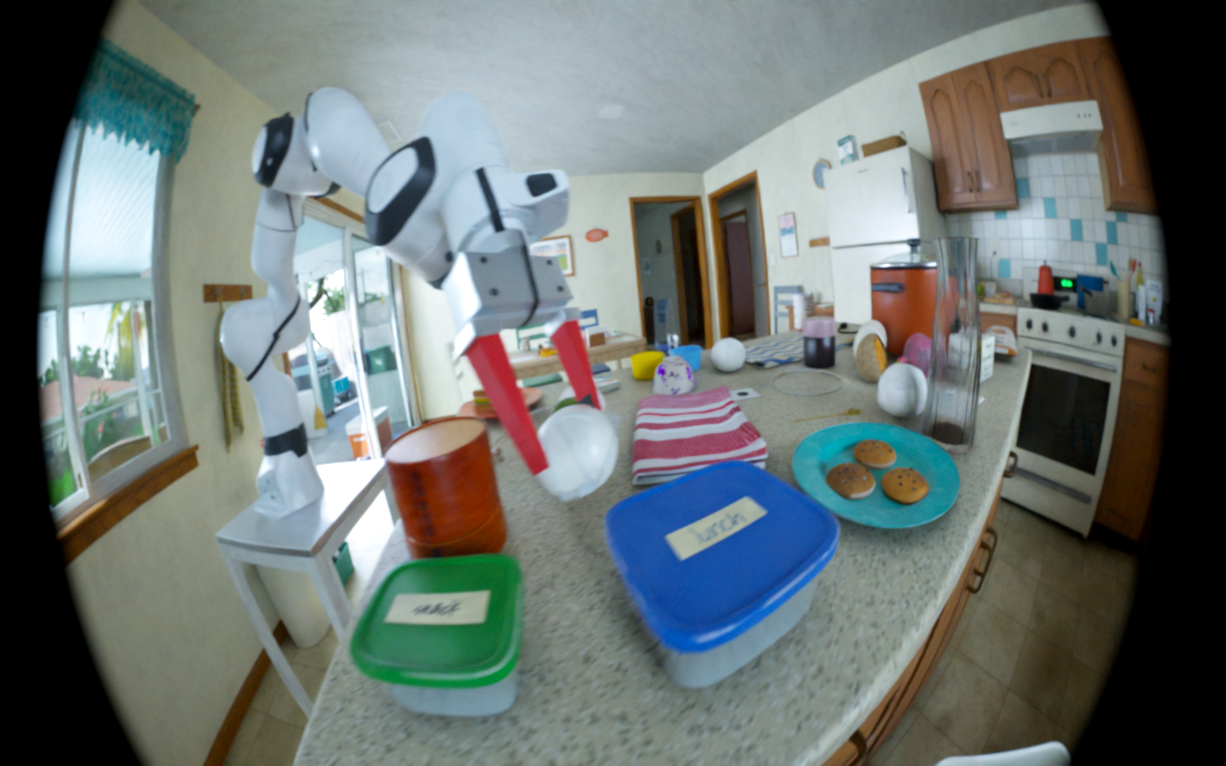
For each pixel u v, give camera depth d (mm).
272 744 359
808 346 643
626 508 236
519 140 2909
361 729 104
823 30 1416
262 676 582
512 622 153
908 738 369
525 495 375
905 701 312
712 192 4558
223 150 711
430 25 1222
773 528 181
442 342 4030
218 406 772
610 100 2479
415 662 123
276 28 640
